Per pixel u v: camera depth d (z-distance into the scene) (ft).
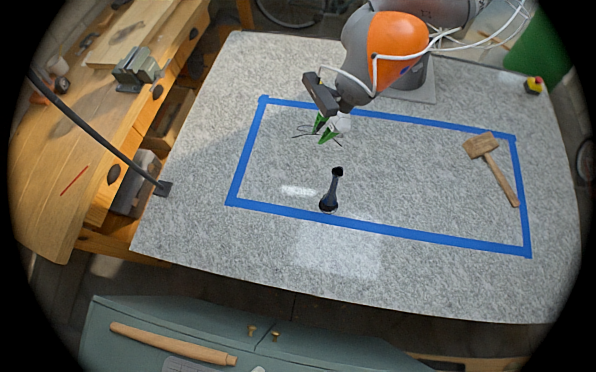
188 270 4.997
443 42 7.806
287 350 2.317
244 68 3.874
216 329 2.528
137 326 2.295
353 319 4.594
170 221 2.869
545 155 3.172
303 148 3.253
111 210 4.311
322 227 2.820
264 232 2.805
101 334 2.243
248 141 3.308
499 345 4.250
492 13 8.689
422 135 3.314
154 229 2.829
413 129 3.356
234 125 3.420
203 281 4.908
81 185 2.664
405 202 2.929
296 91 3.658
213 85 3.736
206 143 3.306
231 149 3.262
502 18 8.582
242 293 4.814
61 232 2.431
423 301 2.476
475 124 3.388
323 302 4.731
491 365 3.746
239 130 3.384
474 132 3.331
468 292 2.493
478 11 1.451
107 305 2.376
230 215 2.892
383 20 1.439
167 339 2.182
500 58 7.547
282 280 2.593
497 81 3.747
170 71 4.011
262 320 3.840
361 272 2.615
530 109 3.514
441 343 4.352
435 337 4.404
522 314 2.356
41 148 2.900
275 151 3.240
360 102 1.790
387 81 1.645
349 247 2.725
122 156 2.251
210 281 4.909
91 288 4.805
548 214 2.816
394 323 4.541
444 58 3.962
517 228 2.760
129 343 2.223
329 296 2.522
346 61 1.702
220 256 2.701
